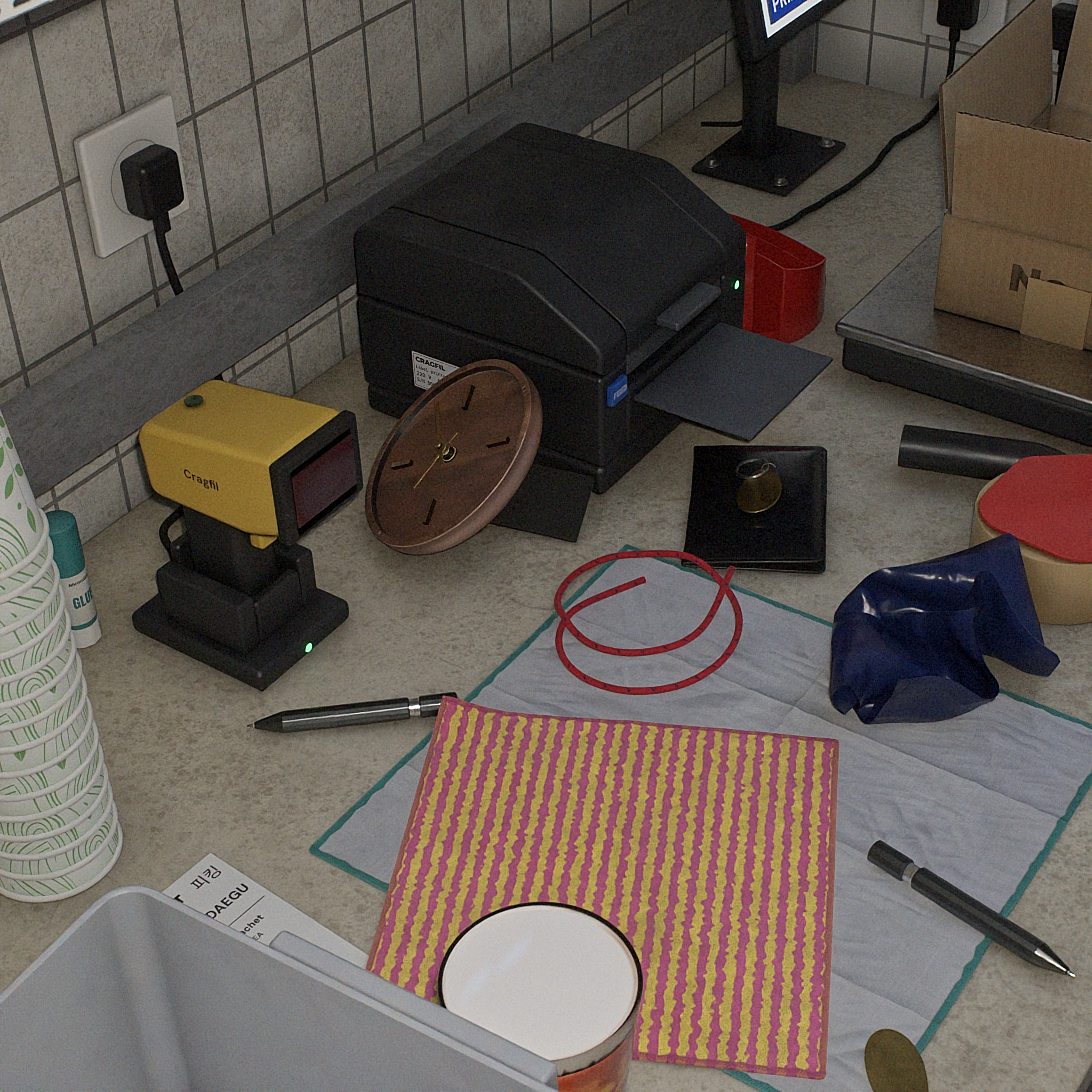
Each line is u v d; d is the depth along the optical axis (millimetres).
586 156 1375
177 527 1306
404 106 1437
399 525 1267
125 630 1218
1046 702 1136
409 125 1450
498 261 1253
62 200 1172
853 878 1027
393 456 1318
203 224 1290
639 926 1001
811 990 964
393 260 1303
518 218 1301
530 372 1283
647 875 1030
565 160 1370
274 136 1321
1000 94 1399
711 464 1330
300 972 775
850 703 1096
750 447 1346
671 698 1148
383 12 1377
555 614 1214
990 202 1330
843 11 1855
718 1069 931
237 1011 821
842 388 1421
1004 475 1232
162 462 1109
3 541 895
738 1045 938
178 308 1232
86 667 1190
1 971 995
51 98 1137
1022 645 1112
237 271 1269
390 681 1170
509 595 1235
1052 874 1026
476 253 1262
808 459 1324
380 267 1315
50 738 968
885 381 1408
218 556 1156
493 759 1107
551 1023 776
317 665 1184
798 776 1088
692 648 1184
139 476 1322
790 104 1828
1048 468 1236
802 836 1050
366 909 1021
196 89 1239
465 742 1120
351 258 1358
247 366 1382
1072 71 1482
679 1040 942
